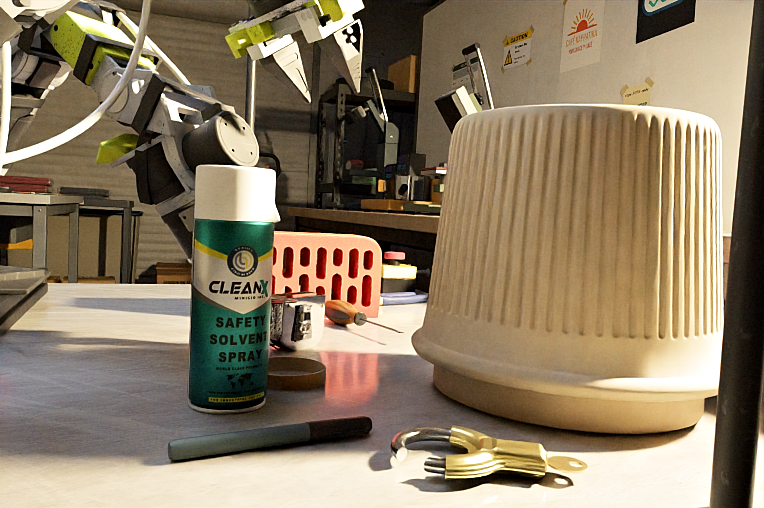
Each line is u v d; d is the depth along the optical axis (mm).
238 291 485
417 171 2594
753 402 303
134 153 611
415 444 448
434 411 525
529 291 488
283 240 915
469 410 532
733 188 1538
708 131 502
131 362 632
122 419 470
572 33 2148
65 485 360
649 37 1812
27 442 419
